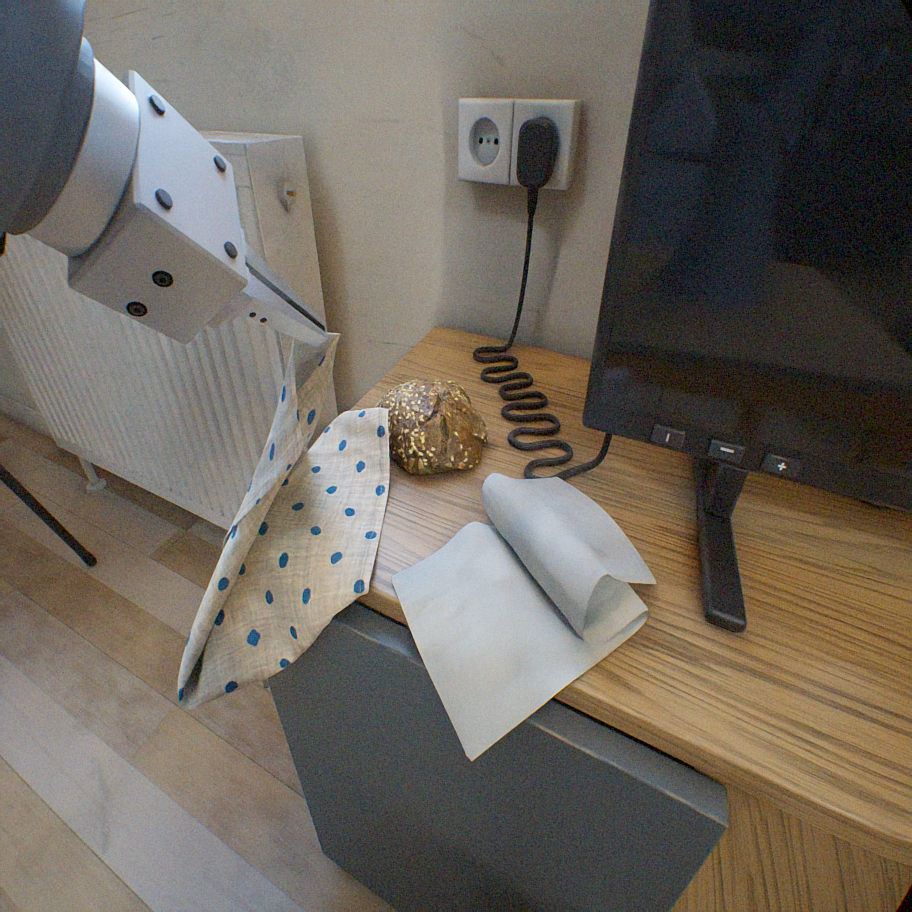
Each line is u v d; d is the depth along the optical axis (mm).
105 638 931
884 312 241
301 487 373
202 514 955
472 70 492
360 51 536
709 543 314
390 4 500
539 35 453
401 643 297
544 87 470
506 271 573
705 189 251
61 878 645
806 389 272
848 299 245
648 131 251
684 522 349
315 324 274
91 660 895
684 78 235
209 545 1121
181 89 671
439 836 397
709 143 242
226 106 650
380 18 511
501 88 488
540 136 431
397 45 515
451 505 363
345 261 674
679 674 258
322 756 441
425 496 371
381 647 298
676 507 361
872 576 310
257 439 755
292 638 325
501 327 609
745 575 311
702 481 364
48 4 123
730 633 277
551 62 458
